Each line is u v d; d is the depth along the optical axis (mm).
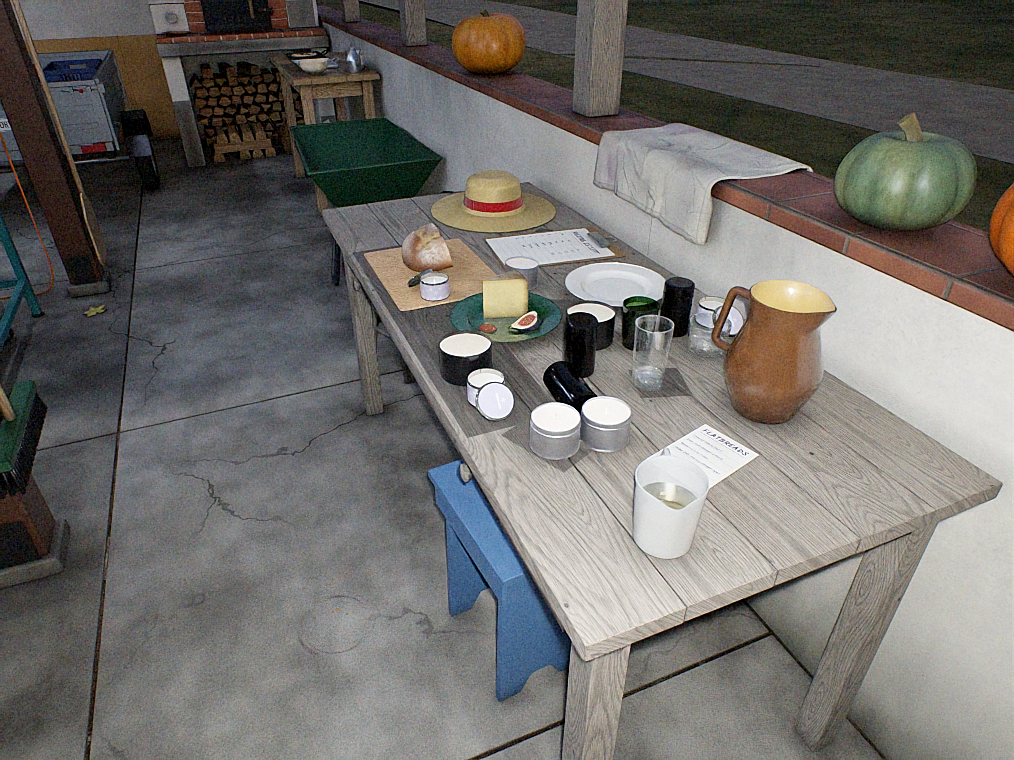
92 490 2128
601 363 1315
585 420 1077
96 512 2044
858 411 1172
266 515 2026
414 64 3355
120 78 5042
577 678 953
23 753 1431
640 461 1064
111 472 2200
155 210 4420
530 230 1936
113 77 4649
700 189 1494
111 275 3540
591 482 1024
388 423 2411
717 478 1026
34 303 3116
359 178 3111
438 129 3226
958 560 1147
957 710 1214
